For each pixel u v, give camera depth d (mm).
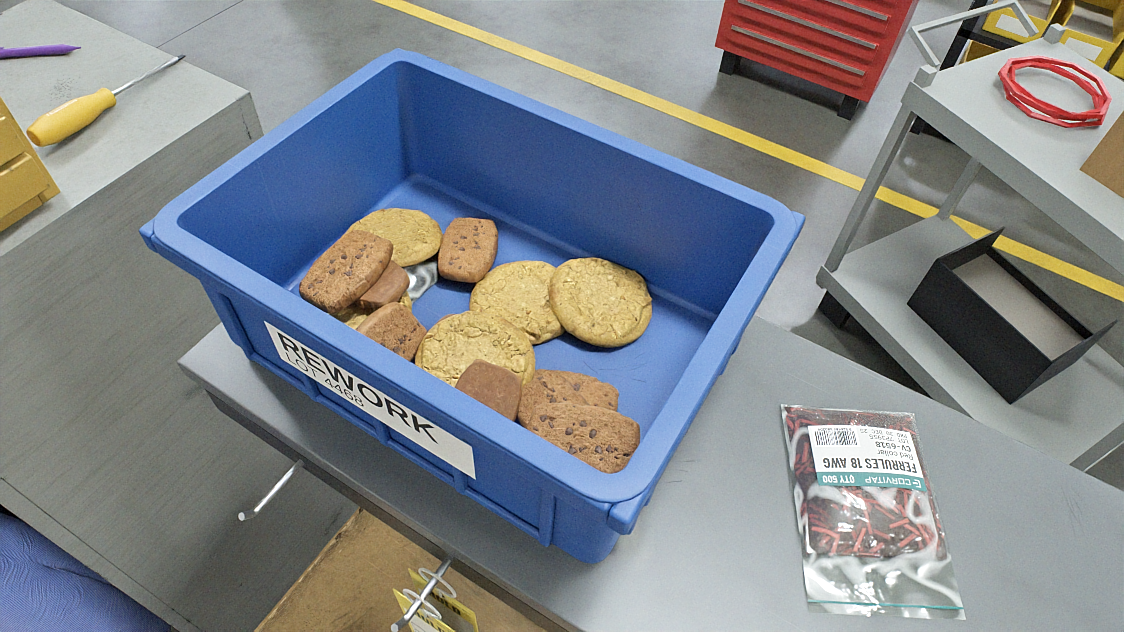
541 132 543
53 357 695
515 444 361
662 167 503
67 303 684
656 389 532
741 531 484
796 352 581
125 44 815
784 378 564
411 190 654
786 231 467
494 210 639
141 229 446
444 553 491
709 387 395
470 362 510
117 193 680
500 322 523
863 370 573
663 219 536
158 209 730
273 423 518
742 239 508
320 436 513
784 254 460
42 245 634
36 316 660
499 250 612
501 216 636
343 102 539
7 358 651
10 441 692
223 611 1193
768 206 481
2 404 667
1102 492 513
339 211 595
